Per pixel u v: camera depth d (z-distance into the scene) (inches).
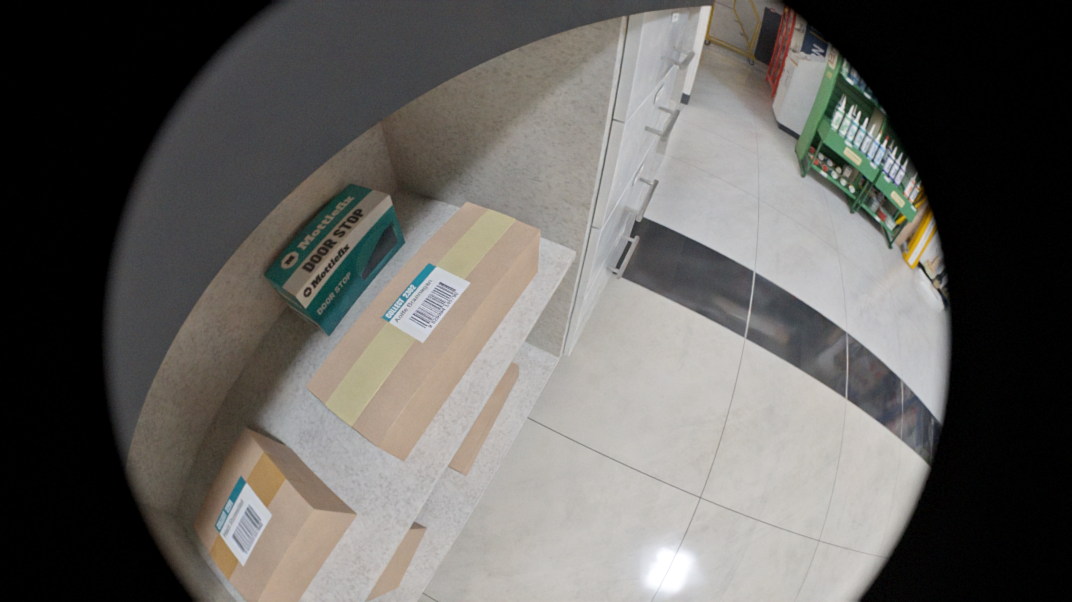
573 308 32.45
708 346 45.09
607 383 42.60
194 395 15.70
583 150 17.47
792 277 51.83
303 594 13.36
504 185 22.49
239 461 12.56
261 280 19.01
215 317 16.16
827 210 64.05
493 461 34.10
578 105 15.21
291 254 18.41
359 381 15.62
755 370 43.42
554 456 38.50
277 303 21.23
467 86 16.75
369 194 20.68
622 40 11.44
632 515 35.25
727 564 31.50
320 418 18.59
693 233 55.04
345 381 15.59
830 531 31.14
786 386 42.21
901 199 45.81
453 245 19.46
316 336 21.12
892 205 58.02
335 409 14.93
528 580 31.90
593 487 36.85
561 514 35.46
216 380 17.55
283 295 18.92
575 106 15.33
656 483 36.89
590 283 29.29
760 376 42.99
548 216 23.04
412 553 28.57
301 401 19.01
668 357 44.28
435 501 32.01
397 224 22.87
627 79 13.37
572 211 21.65
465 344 18.22
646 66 14.09
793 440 38.42
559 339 36.03
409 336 16.75
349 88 2.17
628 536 34.12
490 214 20.61
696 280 50.28
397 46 2.27
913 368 42.95
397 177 26.76
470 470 33.62
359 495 16.69
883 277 55.04
